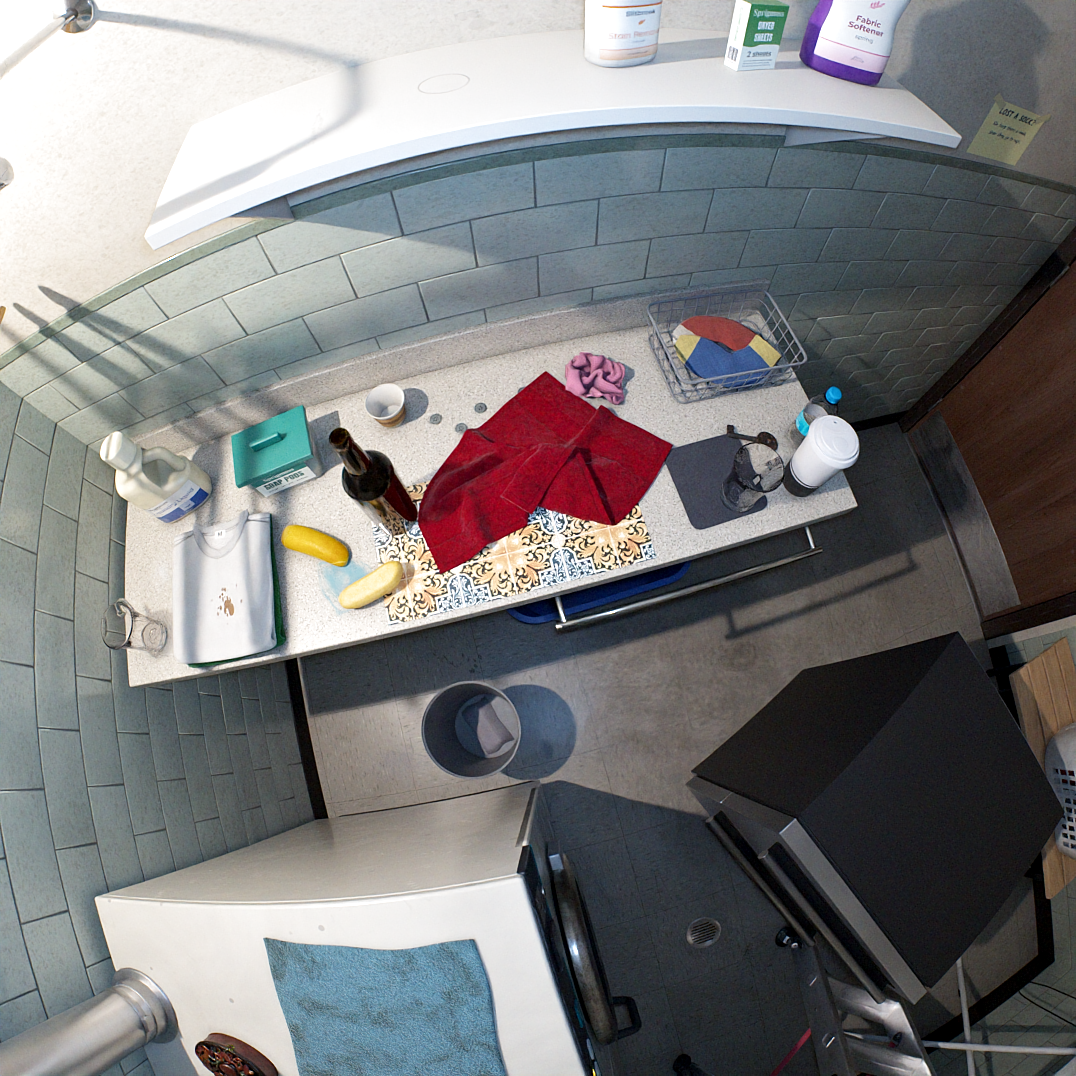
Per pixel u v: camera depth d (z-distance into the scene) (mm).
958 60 456
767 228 833
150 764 824
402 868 688
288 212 581
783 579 1761
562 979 555
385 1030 468
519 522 896
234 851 941
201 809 931
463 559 877
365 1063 446
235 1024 458
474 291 855
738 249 879
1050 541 1256
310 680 1692
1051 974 974
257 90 418
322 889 606
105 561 862
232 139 391
